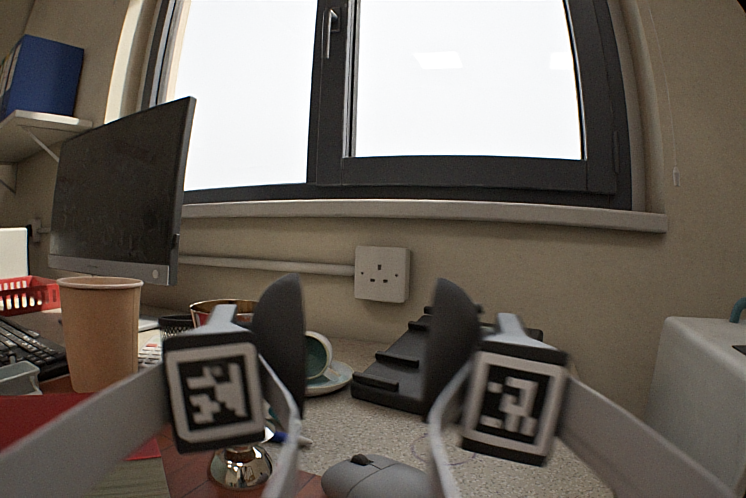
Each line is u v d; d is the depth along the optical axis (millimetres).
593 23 620
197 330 76
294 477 52
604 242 585
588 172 669
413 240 708
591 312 601
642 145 638
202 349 74
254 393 78
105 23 1043
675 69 492
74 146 750
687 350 332
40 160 1238
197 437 71
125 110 1098
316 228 775
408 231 710
